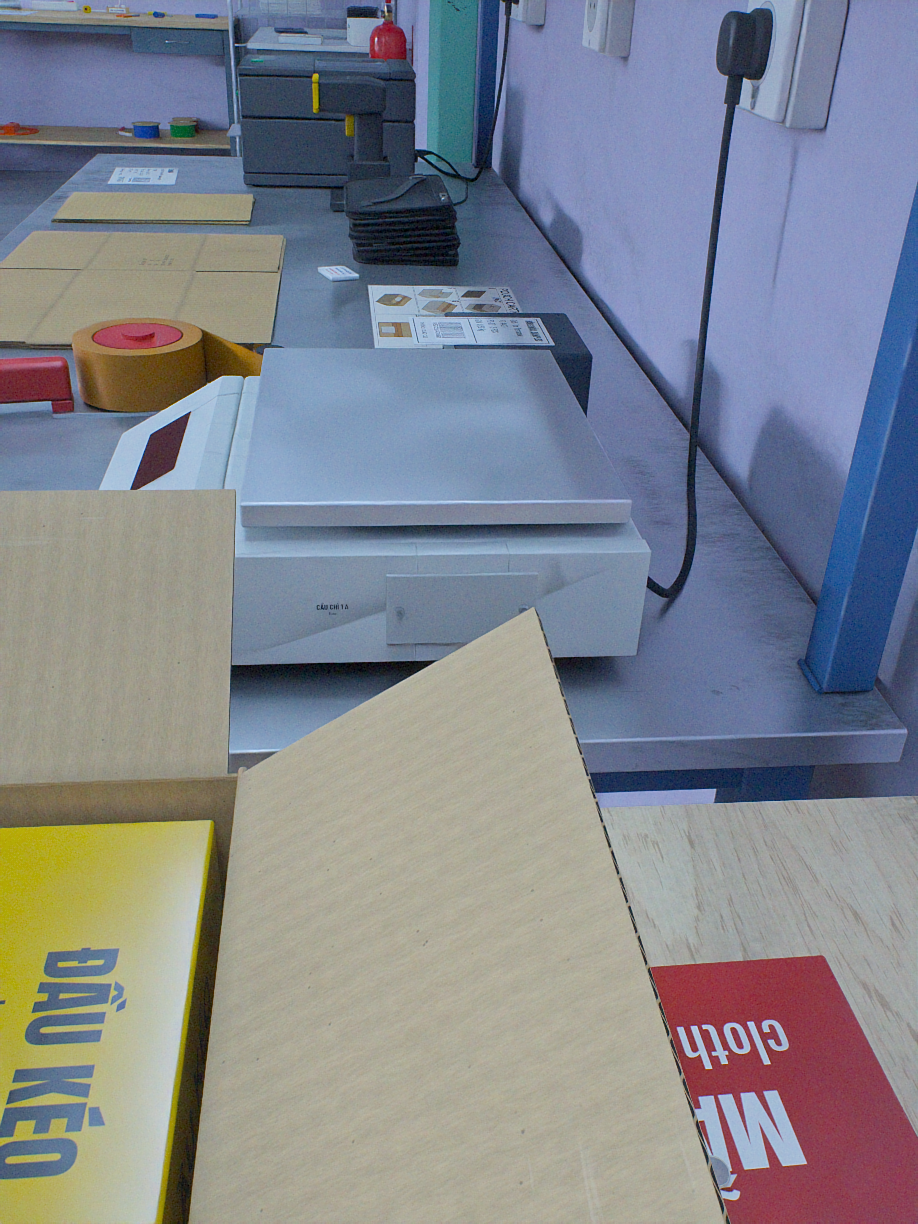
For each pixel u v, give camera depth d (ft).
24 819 1.092
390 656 1.975
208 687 1.130
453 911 0.776
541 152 5.592
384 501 1.867
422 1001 0.729
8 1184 0.765
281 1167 0.691
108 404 3.029
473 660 0.999
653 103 3.625
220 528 1.212
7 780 1.072
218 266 4.401
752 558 2.465
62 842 1.051
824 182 2.373
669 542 2.517
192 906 0.988
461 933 0.756
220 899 1.125
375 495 1.885
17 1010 0.887
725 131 2.475
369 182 4.910
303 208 5.549
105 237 4.751
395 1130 0.665
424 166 6.761
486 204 5.816
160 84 19.848
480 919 0.756
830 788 2.399
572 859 0.751
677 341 3.416
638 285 3.845
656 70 3.585
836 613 1.946
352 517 1.871
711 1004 1.214
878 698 2.010
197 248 4.646
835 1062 1.156
